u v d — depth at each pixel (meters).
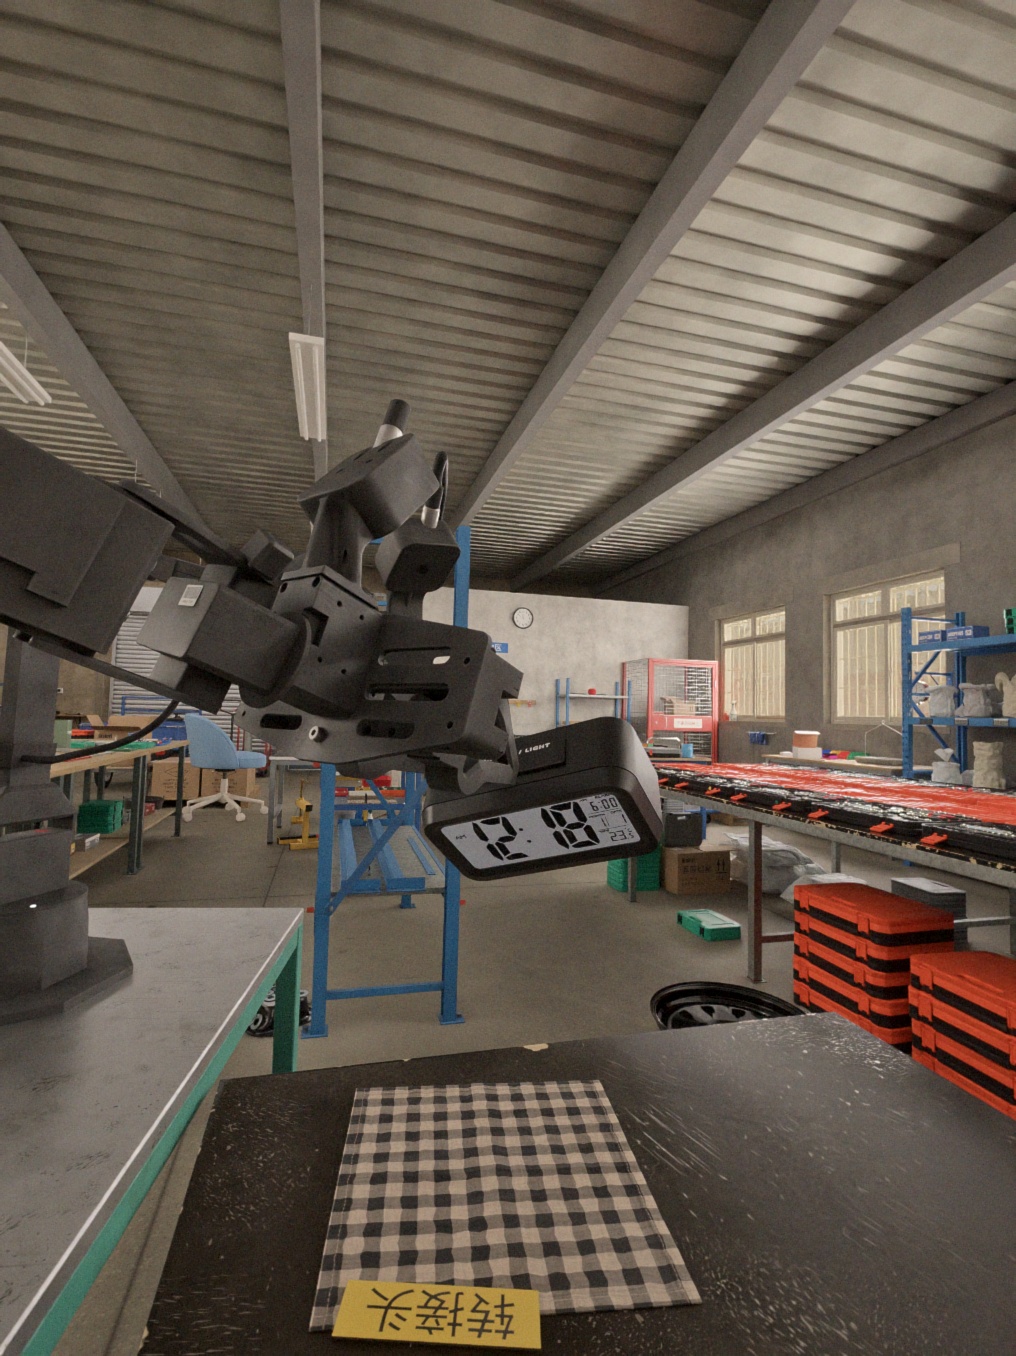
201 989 0.605
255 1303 0.319
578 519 8.618
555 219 3.421
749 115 2.513
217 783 6.833
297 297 4.127
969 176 3.084
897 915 2.157
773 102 2.457
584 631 9.003
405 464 0.264
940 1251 0.362
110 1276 1.211
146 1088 0.447
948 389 5.059
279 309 4.257
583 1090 0.507
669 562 9.966
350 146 3.049
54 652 0.177
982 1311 0.326
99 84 2.777
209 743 6.019
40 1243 0.316
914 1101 0.506
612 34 2.498
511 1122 0.464
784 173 3.095
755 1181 0.413
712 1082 0.525
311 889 3.848
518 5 2.402
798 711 7.134
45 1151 0.381
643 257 3.303
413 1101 0.486
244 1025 0.605
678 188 2.973
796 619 7.226
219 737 6.020
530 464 6.807
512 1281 0.334
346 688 0.250
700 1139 0.453
